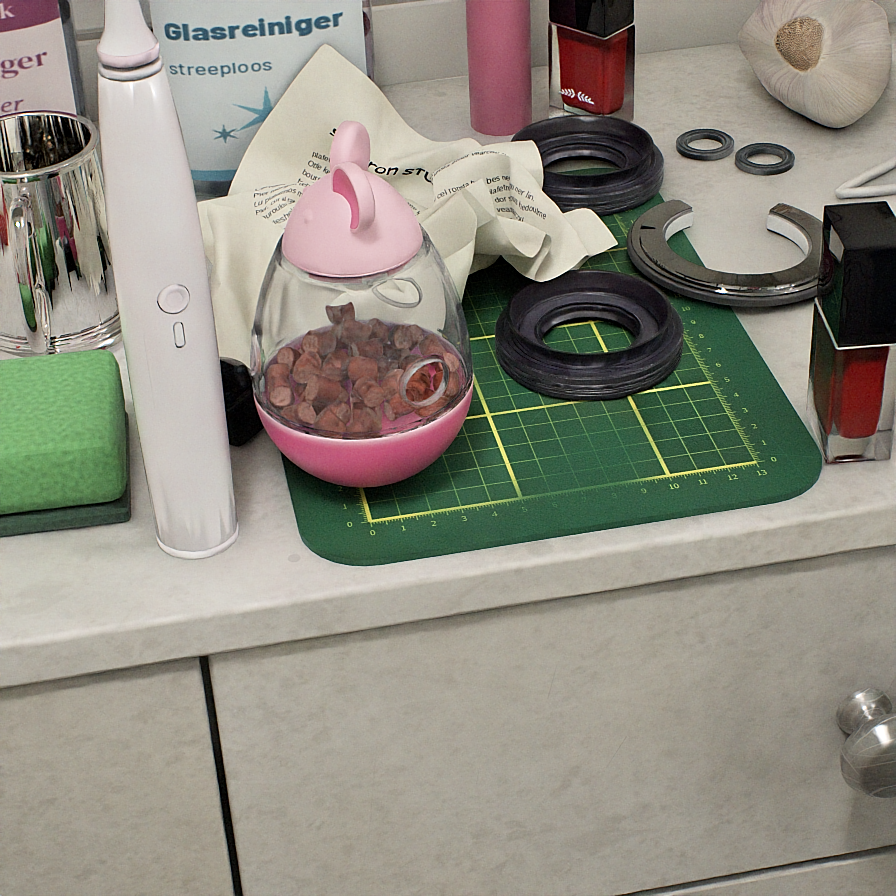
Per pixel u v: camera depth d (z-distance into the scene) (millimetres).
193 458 606
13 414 641
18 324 723
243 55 787
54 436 629
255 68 791
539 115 883
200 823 662
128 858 664
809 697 685
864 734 664
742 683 675
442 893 704
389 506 643
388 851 687
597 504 639
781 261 768
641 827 705
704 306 737
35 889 664
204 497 616
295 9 779
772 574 649
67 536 642
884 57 831
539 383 690
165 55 789
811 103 846
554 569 625
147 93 541
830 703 689
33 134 737
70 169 700
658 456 660
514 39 843
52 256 710
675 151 848
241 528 642
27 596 618
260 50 786
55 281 715
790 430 669
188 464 607
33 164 745
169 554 632
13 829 647
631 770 688
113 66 537
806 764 704
